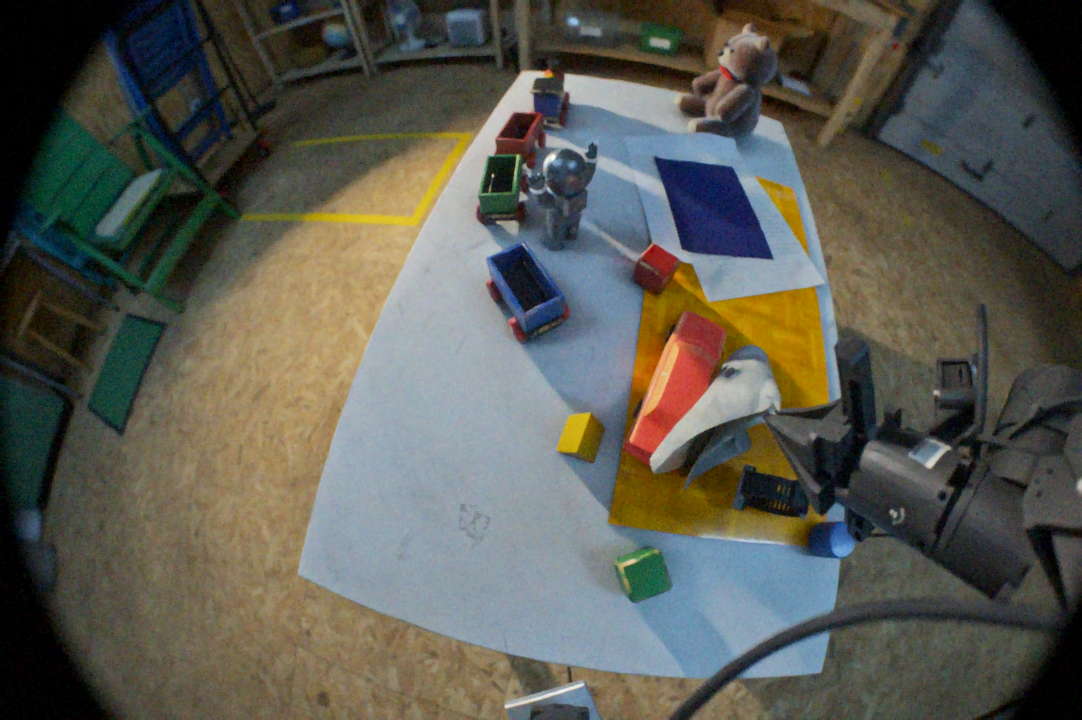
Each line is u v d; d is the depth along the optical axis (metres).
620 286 0.437
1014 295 1.228
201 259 1.187
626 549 0.329
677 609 0.306
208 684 0.591
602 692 0.691
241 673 0.629
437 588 0.312
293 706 0.615
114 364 0.980
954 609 0.051
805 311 0.429
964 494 0.099
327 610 0.741
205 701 0.563
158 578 0.697
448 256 0.453
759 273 0.448
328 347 1.019
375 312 1.064
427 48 1.629
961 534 0.094
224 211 1.204
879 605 0.070
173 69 0.731
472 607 0.306
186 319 1.067
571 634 0.298
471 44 1.604
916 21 0.885
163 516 0.781
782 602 0.302
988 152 1.226
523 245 0.388
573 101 0.604
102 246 0.739
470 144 1.377
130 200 0.759
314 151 1.427
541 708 0.253
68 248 0.814
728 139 0.542
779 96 1.361
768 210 0.496
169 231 1.241
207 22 0.690
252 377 0.979
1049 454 0.070
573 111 0.589
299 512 0.835
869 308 1.109
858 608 0.075
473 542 0.330
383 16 1.576
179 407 0.929
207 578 0.728
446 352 0.403
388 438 0.366
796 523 0.331
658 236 0.464
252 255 1.175
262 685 0.626
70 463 0.793
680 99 0.565
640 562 0.289
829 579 0.308
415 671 0.698
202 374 0.979
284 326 1.048
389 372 0.393
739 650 0.286
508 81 1.616
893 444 0.143
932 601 0.058
